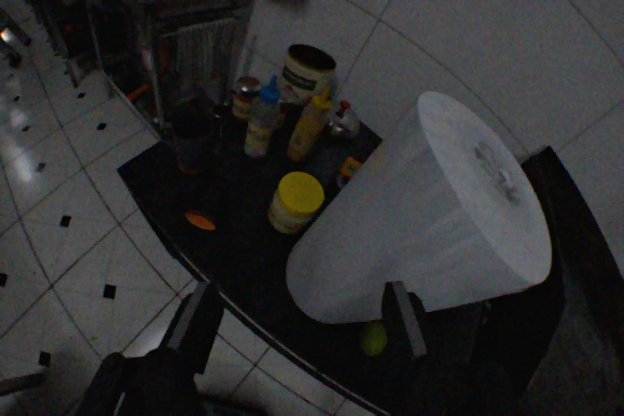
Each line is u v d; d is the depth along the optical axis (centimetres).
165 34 48.0
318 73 60.8
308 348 39.4
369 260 21.0
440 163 13.3
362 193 21.6
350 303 27.5
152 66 59.9
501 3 33.7
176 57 114.8
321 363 38.7
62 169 84.0
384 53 60.2
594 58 26.4
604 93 28.5
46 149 82.9
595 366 30.2
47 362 47.6
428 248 15.3
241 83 50.7
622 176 33.2
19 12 110.7
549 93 38.8
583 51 27.5
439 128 15.9
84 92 108.1
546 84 38.1
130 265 82.5
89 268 73.5
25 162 74.0
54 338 53.4
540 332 22.3
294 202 41.3
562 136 41.8
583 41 26.3
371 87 69.9
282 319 40.6
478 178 14.8
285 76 64.2
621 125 28.6
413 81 60.9
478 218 12.2
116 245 83.3
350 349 41.8
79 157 91.0
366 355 42.2
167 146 48.3
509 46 39.0
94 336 62.6
